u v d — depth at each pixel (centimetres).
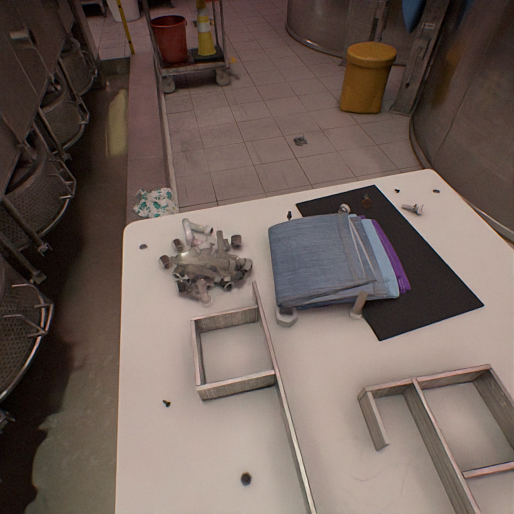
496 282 50.0
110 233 173.4
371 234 53.3
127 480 35.2
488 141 158.0
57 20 204.1
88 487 101.8
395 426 37.7
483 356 42.6
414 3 197.0
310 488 31.0
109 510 98.0
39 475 104.3
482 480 34.2
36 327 97.3
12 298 96.1
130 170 182.3
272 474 35.1
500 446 36.1
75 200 191.9
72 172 210.1
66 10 227.5
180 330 46.4
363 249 49.5
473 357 42.6
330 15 312.0
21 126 132.7
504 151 152.2
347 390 40.4
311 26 335.0
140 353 44.4
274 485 34.5
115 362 127.5
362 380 41.2
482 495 33.4
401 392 39.4
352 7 281.5
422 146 209.0
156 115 222.4
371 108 250.9
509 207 159.5
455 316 46.5
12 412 116.8
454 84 173.8
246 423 38.4
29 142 145.8
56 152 175.9
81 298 147.3
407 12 201.6
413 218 59.4
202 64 277.9
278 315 45.7
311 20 331.6
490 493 33.5
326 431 37.6
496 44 144.6
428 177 66.9
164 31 260.5
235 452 36.5
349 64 237.2
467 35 162.4
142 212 158.2
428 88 207.3
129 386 41.6
